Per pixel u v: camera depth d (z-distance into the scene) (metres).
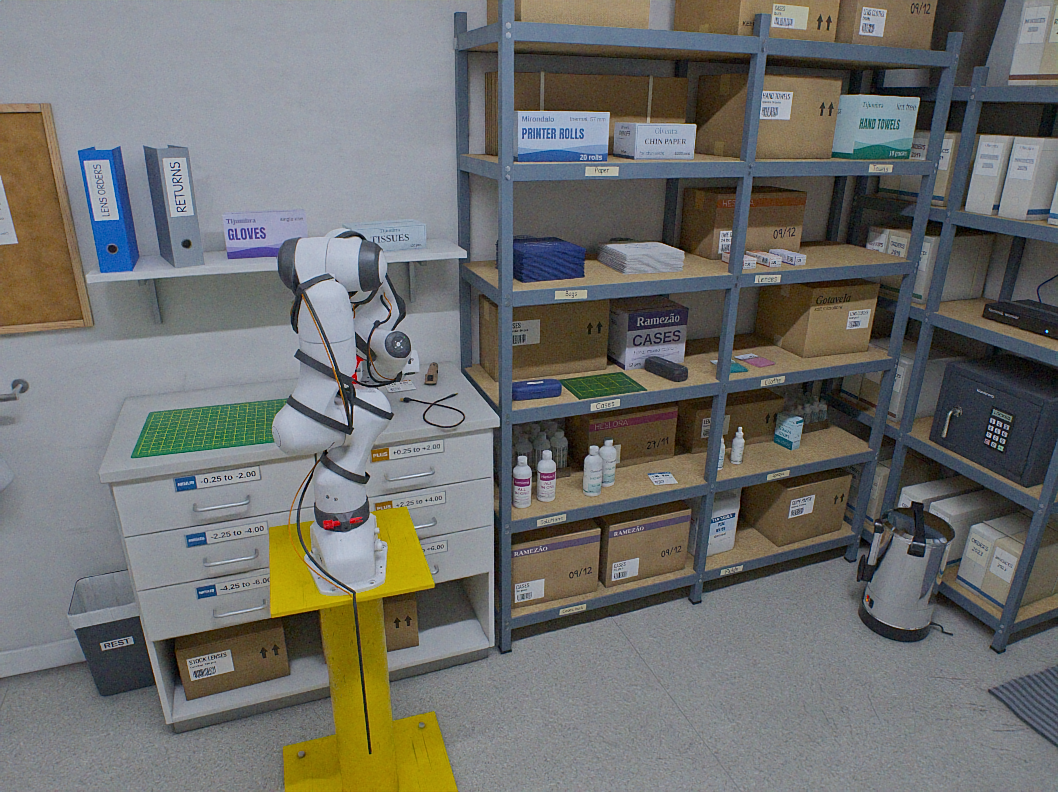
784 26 2.058
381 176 2.182
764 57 2.015
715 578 2.695
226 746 2.063
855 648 2.480
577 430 2.593
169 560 1.844
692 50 1.980
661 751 2.073
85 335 2.039
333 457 1.549
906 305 2.556
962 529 2.662
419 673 2.346
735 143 2.251
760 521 2.893
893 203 2.649
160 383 2.160
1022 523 2.560
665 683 2.325
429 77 2.131
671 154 2.117
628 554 2.545
